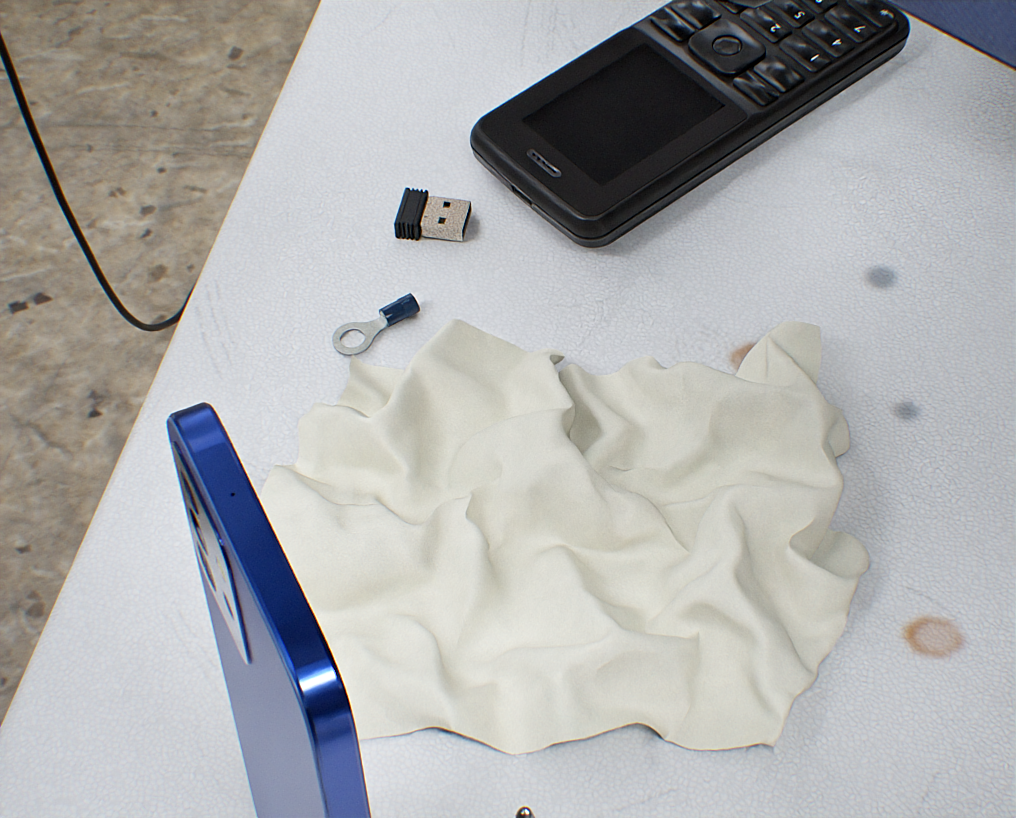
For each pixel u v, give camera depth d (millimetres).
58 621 669
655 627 654
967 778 633
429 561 666
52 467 1481
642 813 629
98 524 687
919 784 632
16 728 649
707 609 648
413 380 694
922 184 752
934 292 727
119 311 1436
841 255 736
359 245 743
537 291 731
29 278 1568
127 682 656
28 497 1468
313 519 666
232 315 729
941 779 633
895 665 653
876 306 724
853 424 699
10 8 1711
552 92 756
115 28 1697
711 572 650
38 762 643
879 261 734
